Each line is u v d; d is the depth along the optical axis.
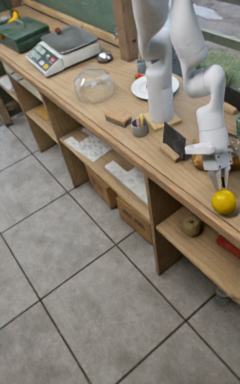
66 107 1.440
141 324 1.630
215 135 0.828
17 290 1.853
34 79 1.654
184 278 1.767
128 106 1.371
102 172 1.759
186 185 1.023
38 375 1.533
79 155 1.883
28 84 1.890
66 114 1.962
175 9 0.702
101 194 2.198
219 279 1.259
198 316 1.620
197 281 1.745
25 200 2.335
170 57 1.056
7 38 1.900
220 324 1.580
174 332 1.589
